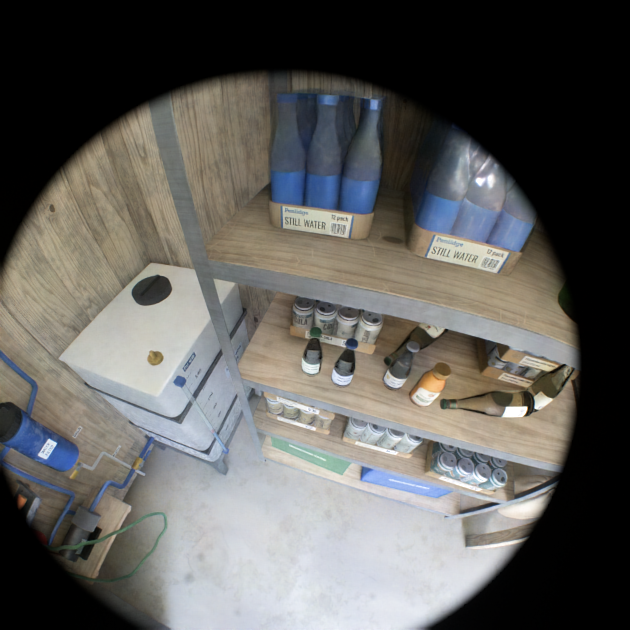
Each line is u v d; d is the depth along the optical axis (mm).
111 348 813
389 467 954
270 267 418
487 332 363
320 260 427
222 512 1335
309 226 466
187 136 673
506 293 377
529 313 351
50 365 822
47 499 867
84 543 864
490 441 616
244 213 538
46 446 713
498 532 976
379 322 701
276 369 764
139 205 921
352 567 1171
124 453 1281
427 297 370
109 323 881
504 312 351
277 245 457
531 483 1049
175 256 1081
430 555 1175
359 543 1232
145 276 1035
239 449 1532
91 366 773
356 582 1131
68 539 877
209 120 622
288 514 1325
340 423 1062
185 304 923
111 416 1165
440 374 573
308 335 810
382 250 443
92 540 900
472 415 661
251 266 424
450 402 653
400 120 500
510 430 629
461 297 370
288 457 1400
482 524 1234
